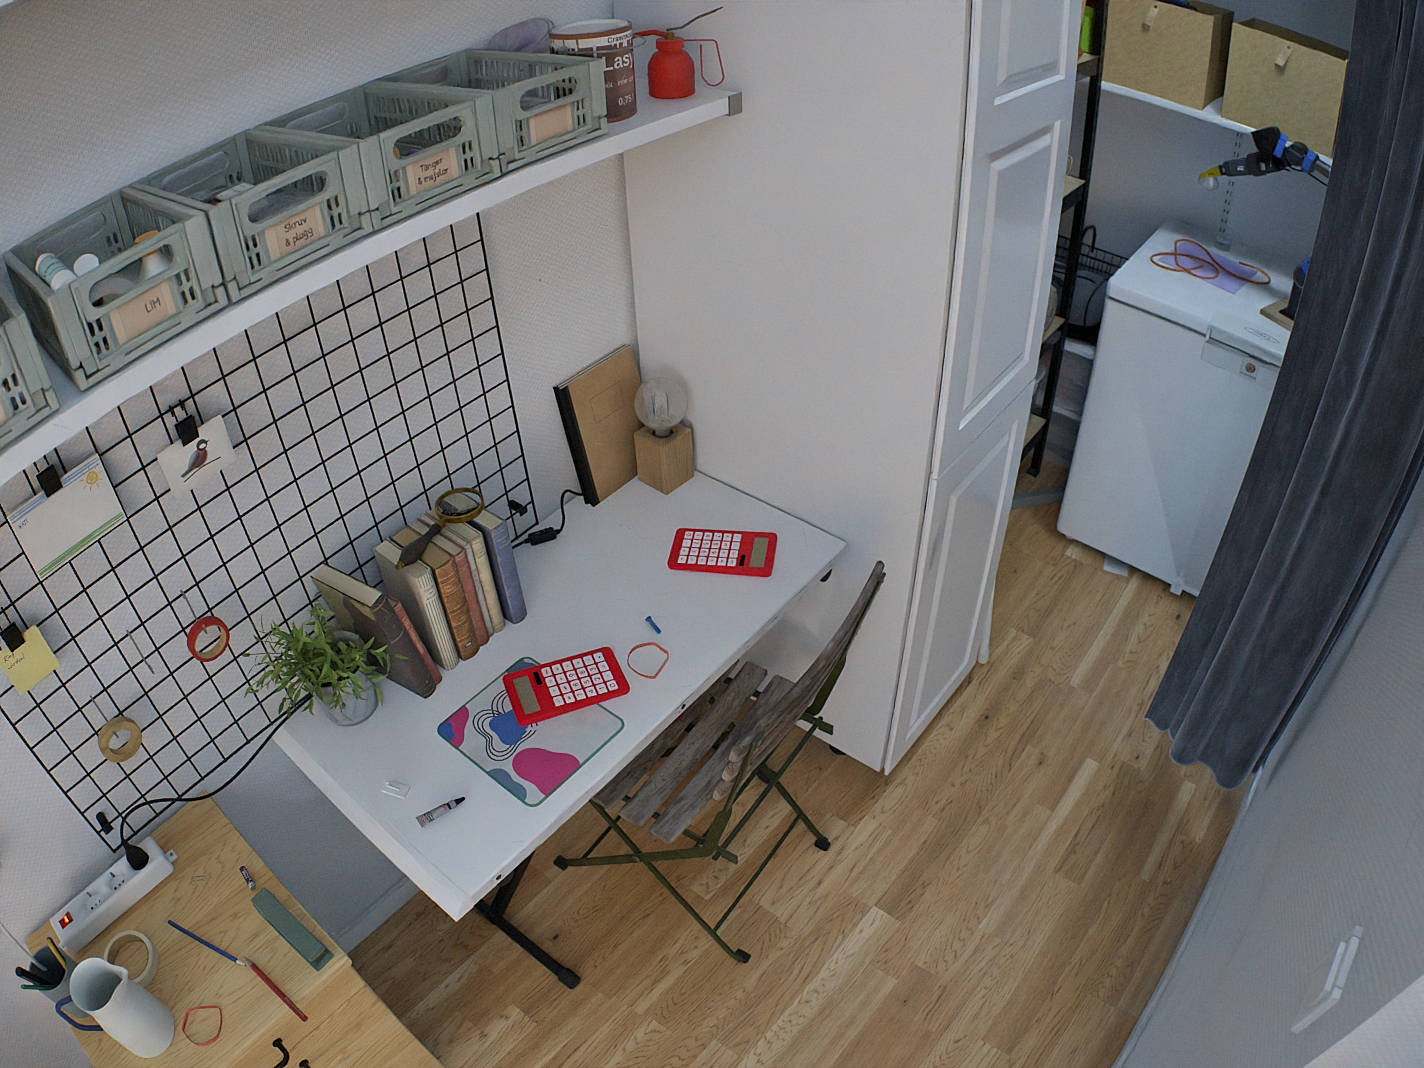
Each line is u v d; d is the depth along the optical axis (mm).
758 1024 1666
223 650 1228
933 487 1490
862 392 1475
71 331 660
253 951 1109
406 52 1102
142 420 1030
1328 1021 594
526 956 1781
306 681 1308
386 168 861
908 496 1533
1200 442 2177
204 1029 1008
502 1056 1610
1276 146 1785
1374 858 728
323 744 1366
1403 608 1118
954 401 1403
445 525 1436
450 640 1451
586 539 1705
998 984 1696
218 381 1093
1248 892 1324
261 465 1200
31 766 1034
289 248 821
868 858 1941
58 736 1064
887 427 1482
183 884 1179
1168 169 2482
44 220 805
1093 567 2579
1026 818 1990
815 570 1630
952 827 1987
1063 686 2266
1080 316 2562
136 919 1124
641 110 1175
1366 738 1022
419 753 1357
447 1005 1689
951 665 2048
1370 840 775
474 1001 1699
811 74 1196
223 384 1114
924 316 1318
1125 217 2675
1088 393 2335
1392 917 586
